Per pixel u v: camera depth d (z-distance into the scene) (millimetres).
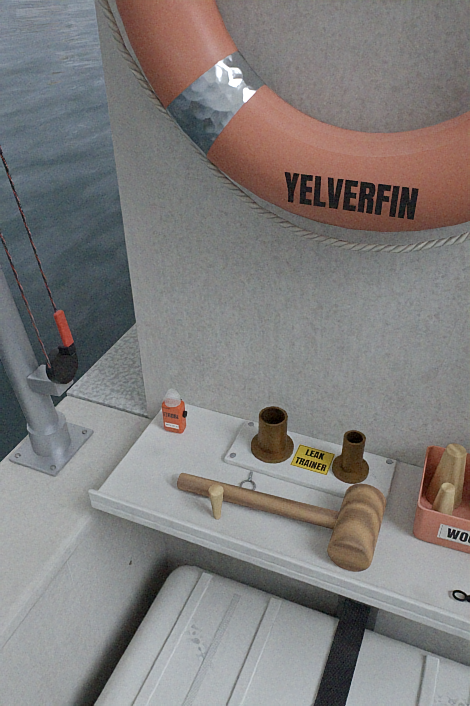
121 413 1183
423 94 681
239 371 1020
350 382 941
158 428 1059
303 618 1173
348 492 874
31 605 883
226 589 1226
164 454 1008
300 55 709
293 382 986
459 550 844
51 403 1057
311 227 824
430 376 878
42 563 912
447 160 610
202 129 691
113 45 793
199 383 1073
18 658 937
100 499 918
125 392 1235
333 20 676
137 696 1055
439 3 628
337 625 1163
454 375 862
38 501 1008
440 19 636
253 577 1339
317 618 1175
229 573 1368
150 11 641
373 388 930
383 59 677
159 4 636
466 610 775
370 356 900
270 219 762
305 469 960
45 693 1039
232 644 1133
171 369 1081
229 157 698
